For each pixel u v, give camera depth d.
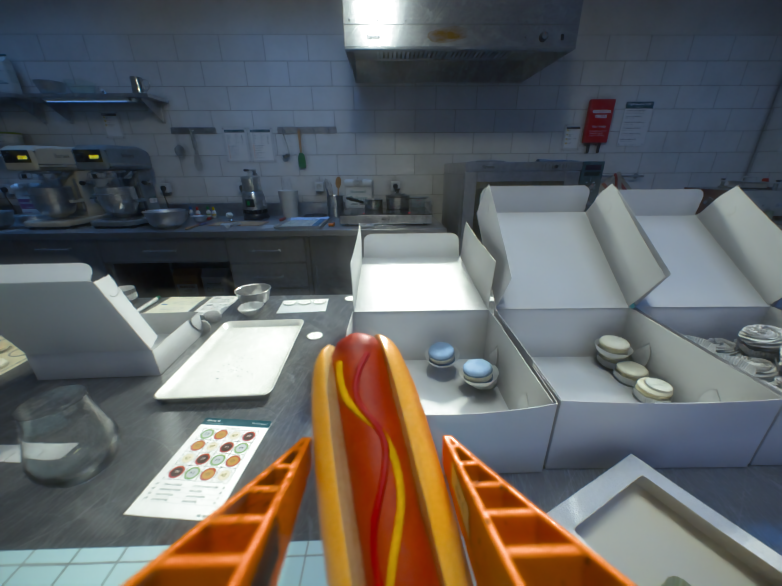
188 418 0.489
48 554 0.316
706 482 0.384
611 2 2.155
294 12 2.131
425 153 2.472
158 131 2.369
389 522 0.106
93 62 2.202
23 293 0.463
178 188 2.521
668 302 0.605
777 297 0.585
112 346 0.555
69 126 2.342
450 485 0.119
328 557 0.105
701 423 0.370
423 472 0.115
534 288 0.622
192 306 0.883
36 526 0.342
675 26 2.214
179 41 2.170
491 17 1.605
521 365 0.446
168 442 0.446
